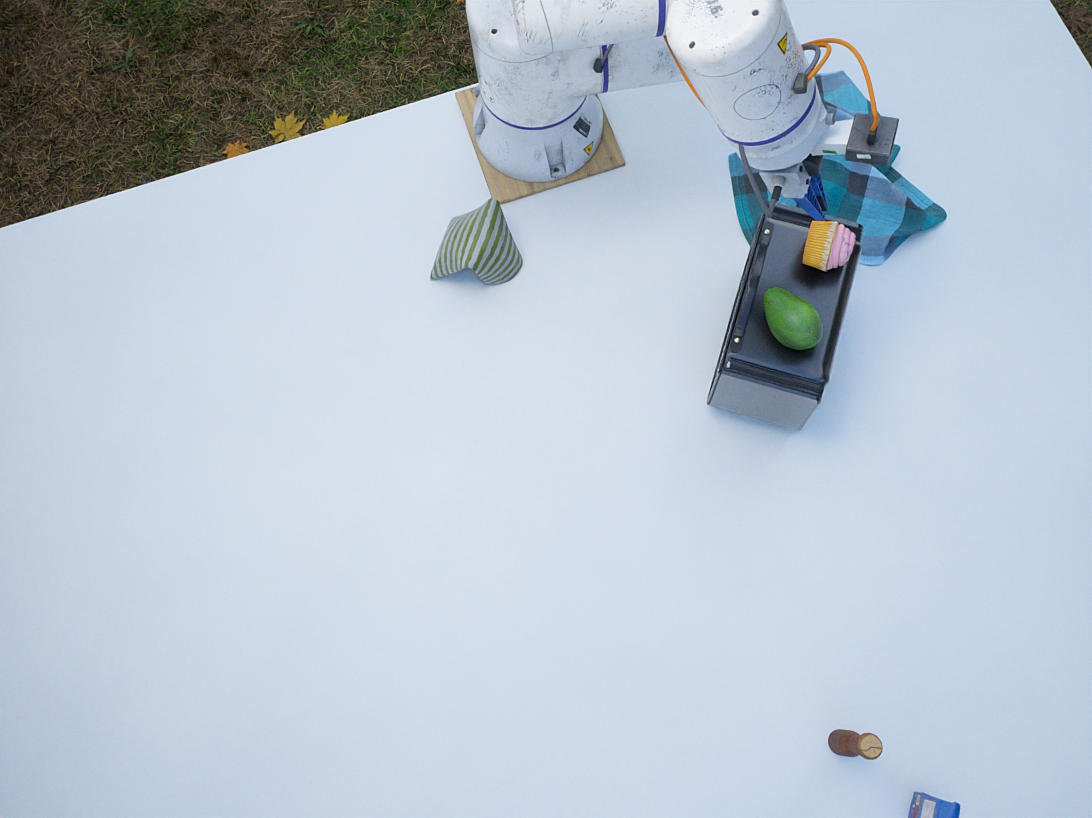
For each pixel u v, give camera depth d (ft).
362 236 4.677
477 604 4.097
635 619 4.053
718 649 4.002
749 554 4.122
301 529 4.228
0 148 7.991
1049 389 4.306
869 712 3.902
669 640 4.021
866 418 4.294
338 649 4.059
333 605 4.118
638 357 4.426
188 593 4.157
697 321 4.472
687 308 4.494
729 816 3.799
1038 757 3.826
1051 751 3.831
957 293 4.468
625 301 4.517
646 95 4.873
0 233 4.756
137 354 4.522
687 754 3.877
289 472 4.312
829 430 4.283
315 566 4.174
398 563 4.165
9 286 4.661
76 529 4.265
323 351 4.493
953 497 4.167
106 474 4.341
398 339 4.498
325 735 3.951
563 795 3.845
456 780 3.878
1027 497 4.156
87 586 4.182
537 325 4.495
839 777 3.829
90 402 4.454
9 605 4.169
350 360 4.473
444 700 3.977
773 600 4.057
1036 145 4.700
